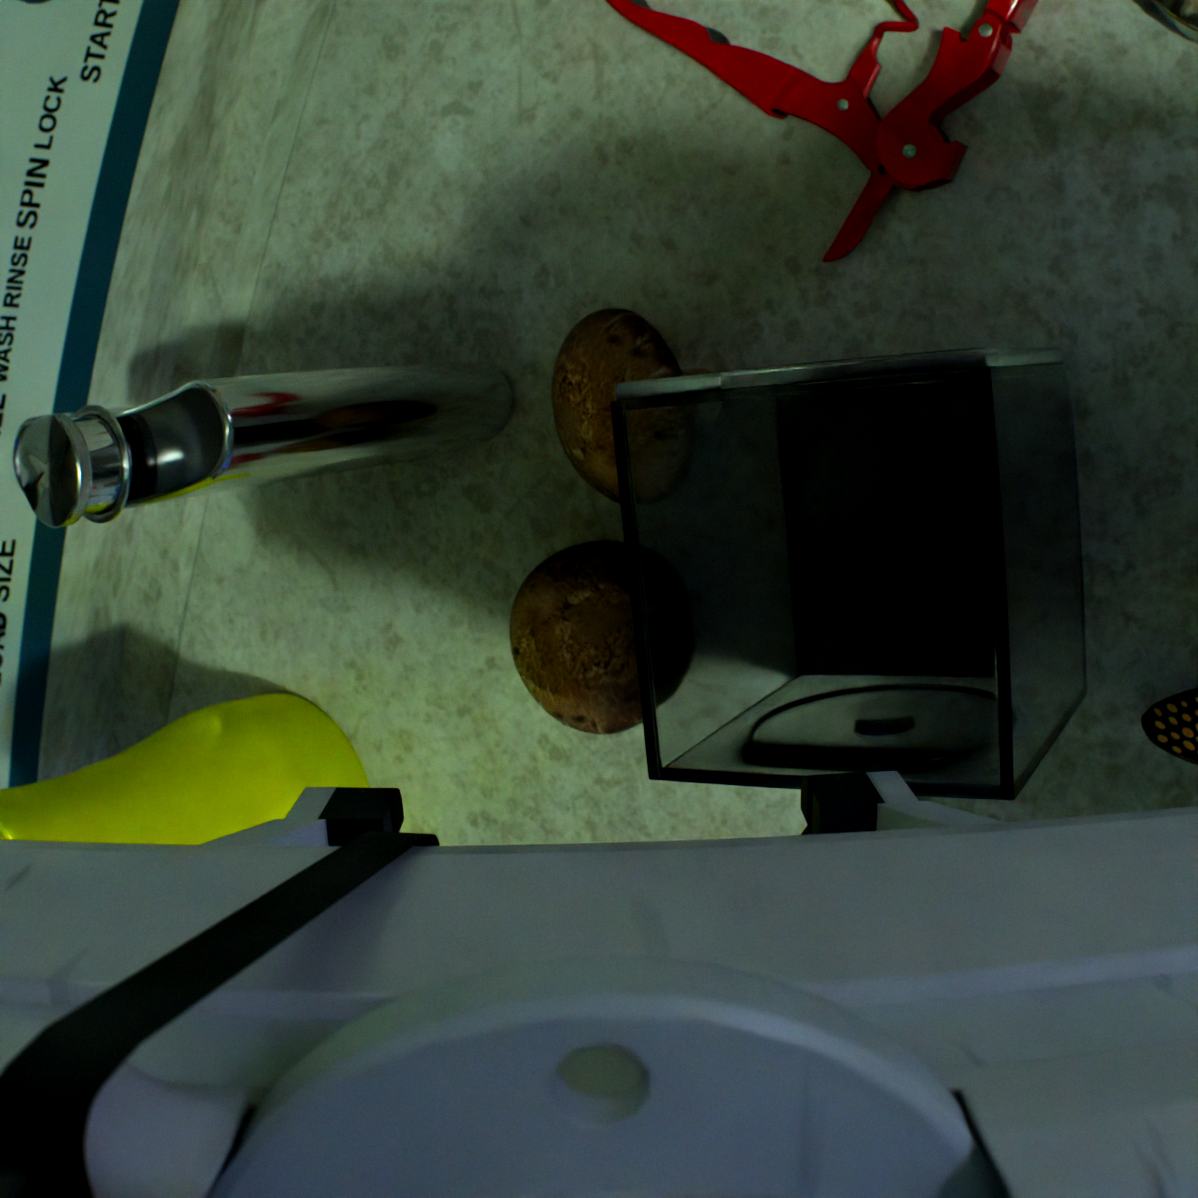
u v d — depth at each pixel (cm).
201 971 9.0
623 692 31.1
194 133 38.5
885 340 29.0
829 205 29.1
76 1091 6.8
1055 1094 8.4
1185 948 10.5
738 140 29.9
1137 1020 9.7
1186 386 25.4
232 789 36.2
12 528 41.5
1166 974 10.5
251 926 10.2
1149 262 25.3
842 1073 7.7
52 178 36.2
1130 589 27.0
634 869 13.0
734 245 30.6
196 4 36.0
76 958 10.9
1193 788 26.9
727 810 33.7
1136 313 25.7
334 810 17.7
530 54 32.5
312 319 38.4
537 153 33.0
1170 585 26.5
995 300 27.4
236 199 40.2
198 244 41.2
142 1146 7.5
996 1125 8.0
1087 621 27.7
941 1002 10.4
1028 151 26.3
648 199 31.6
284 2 37.6
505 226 34.0
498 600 36.5
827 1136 7.8
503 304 34.5
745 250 30.5
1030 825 13.7
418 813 39.8
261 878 12.9
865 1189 7.9
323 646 40.7
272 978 10.7
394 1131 7.8
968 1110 8.7
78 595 44.6
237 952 9.5
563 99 32.3
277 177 39.9
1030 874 12.3
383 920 11.9
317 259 37.9
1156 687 27.0
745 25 29.2
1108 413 26.5
